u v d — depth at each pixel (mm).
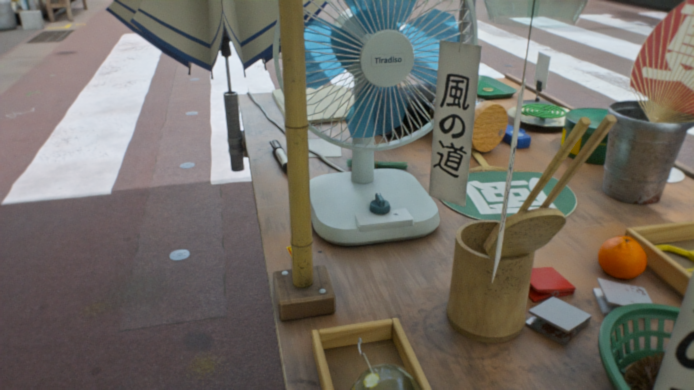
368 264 779
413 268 770
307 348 627
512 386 576
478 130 1099
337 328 612
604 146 1068
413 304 698
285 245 824
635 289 704
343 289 727
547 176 480
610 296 680
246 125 1300
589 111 1146
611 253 734
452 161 547
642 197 930
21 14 6087
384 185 911
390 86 742
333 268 770
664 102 913
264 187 1002
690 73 884
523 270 599
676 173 1035
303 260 661
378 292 721
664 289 725
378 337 627
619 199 949
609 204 939
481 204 934
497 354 618
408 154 1139
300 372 594
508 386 576
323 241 834
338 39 703
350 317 676
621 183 935
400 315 679
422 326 660
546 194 967
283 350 624
